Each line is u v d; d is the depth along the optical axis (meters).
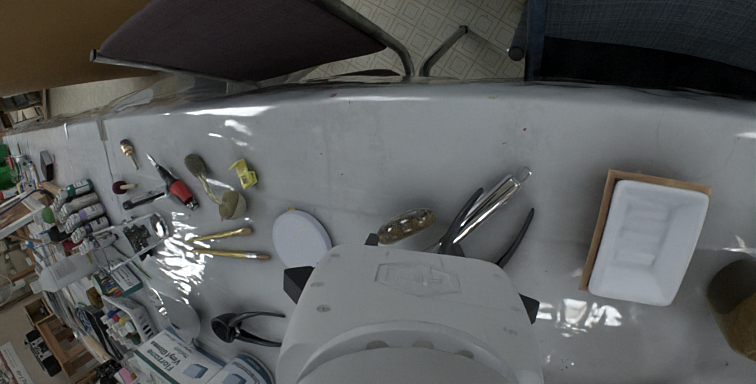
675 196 0.226
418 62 1.034
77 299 1.380
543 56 0.425
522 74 0.916
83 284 1.192
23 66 0.860
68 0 0.852
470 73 0.979
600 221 0.270
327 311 0.116
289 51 0.549
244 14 0.383
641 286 0.267
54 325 2.453
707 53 0.302
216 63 0.558
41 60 0.909
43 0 0.771
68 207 0.713
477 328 0.110
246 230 0.511
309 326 0.106
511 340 0.106
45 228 1.293
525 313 0.128
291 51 0.550
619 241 0.278
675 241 0.245
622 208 0.267
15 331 2.462
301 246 0.463
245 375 0.607
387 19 1.027
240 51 0.517
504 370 0.088
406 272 0.157
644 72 0.364
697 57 0.326
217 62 0.553
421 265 0.165
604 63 0.386
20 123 2.325
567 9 0.314
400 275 0.149
